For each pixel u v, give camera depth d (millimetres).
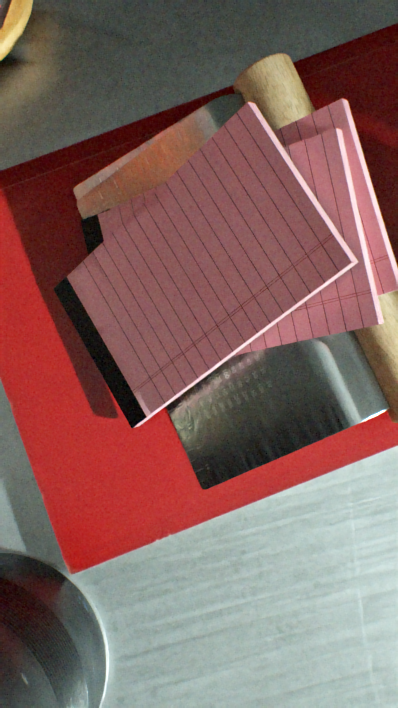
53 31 415
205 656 374
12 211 390
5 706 208
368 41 403
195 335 342
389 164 394
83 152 394
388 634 376
